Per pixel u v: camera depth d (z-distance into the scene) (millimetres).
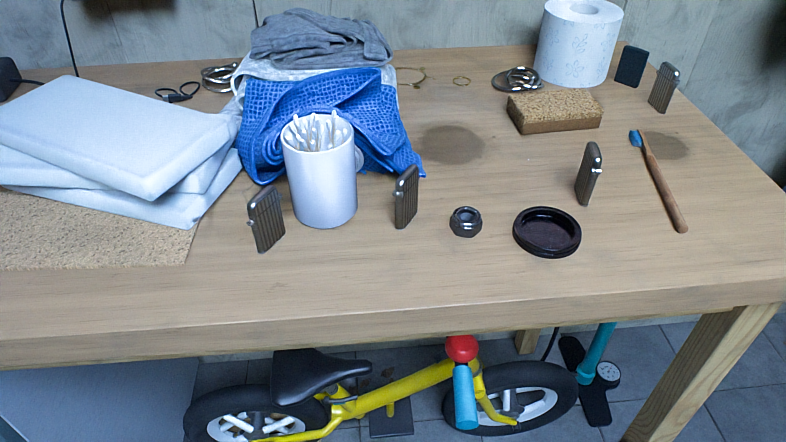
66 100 569
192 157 506
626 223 544
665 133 673
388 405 1111
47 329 445
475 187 590
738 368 1404
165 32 814
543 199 574
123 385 926
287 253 513
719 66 949
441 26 851
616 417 1304
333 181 496
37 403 677
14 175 532
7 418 616
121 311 460
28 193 574
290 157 484
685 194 579
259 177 595
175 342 462
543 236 524
